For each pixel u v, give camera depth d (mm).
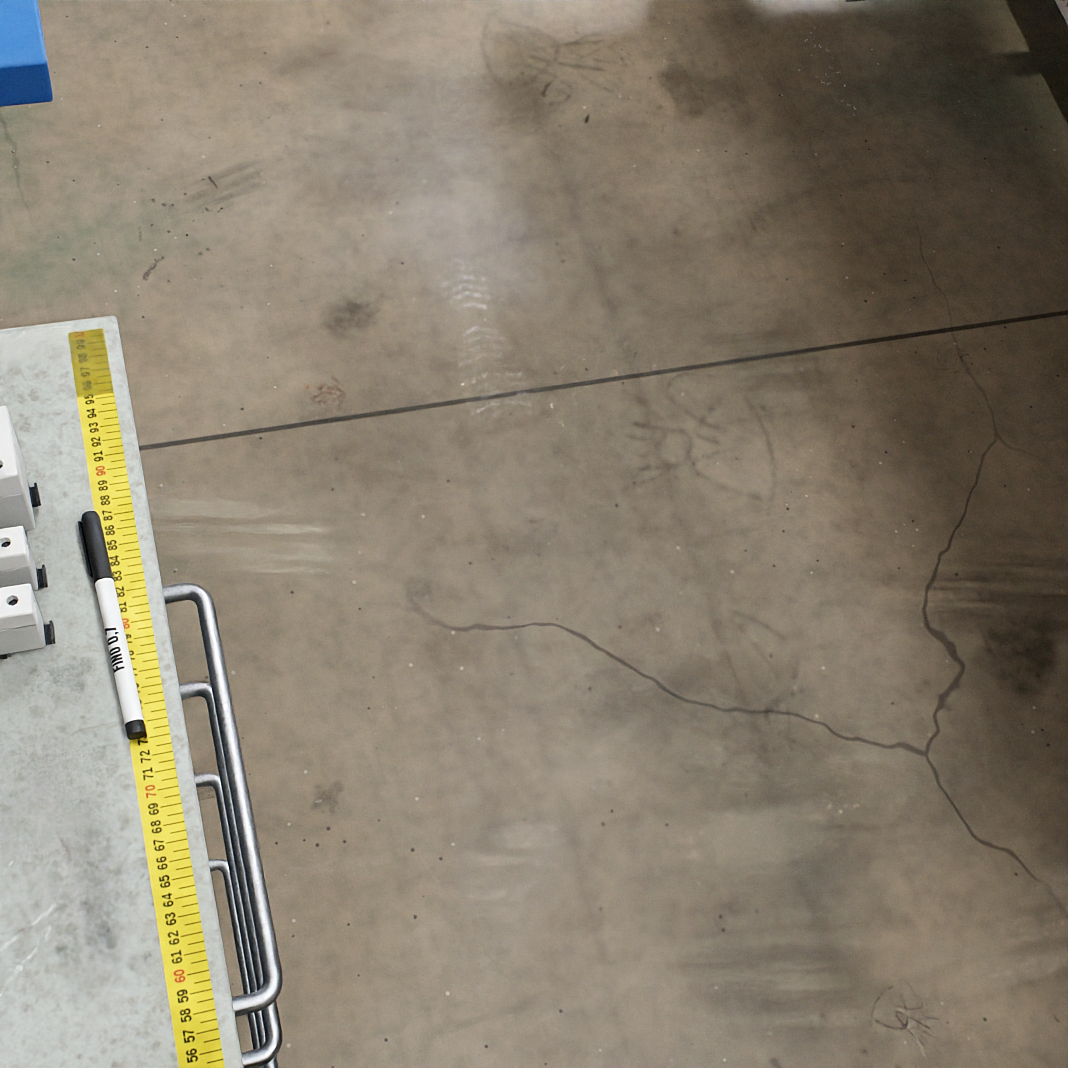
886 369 2197
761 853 1851
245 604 1906
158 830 875
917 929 1834
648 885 1815
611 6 2444
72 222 2124
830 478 2102
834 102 2415
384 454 2026
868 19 2508
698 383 2143
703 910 1810
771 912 1820
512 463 2046
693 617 1980
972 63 2494
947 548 2077
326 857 1779
